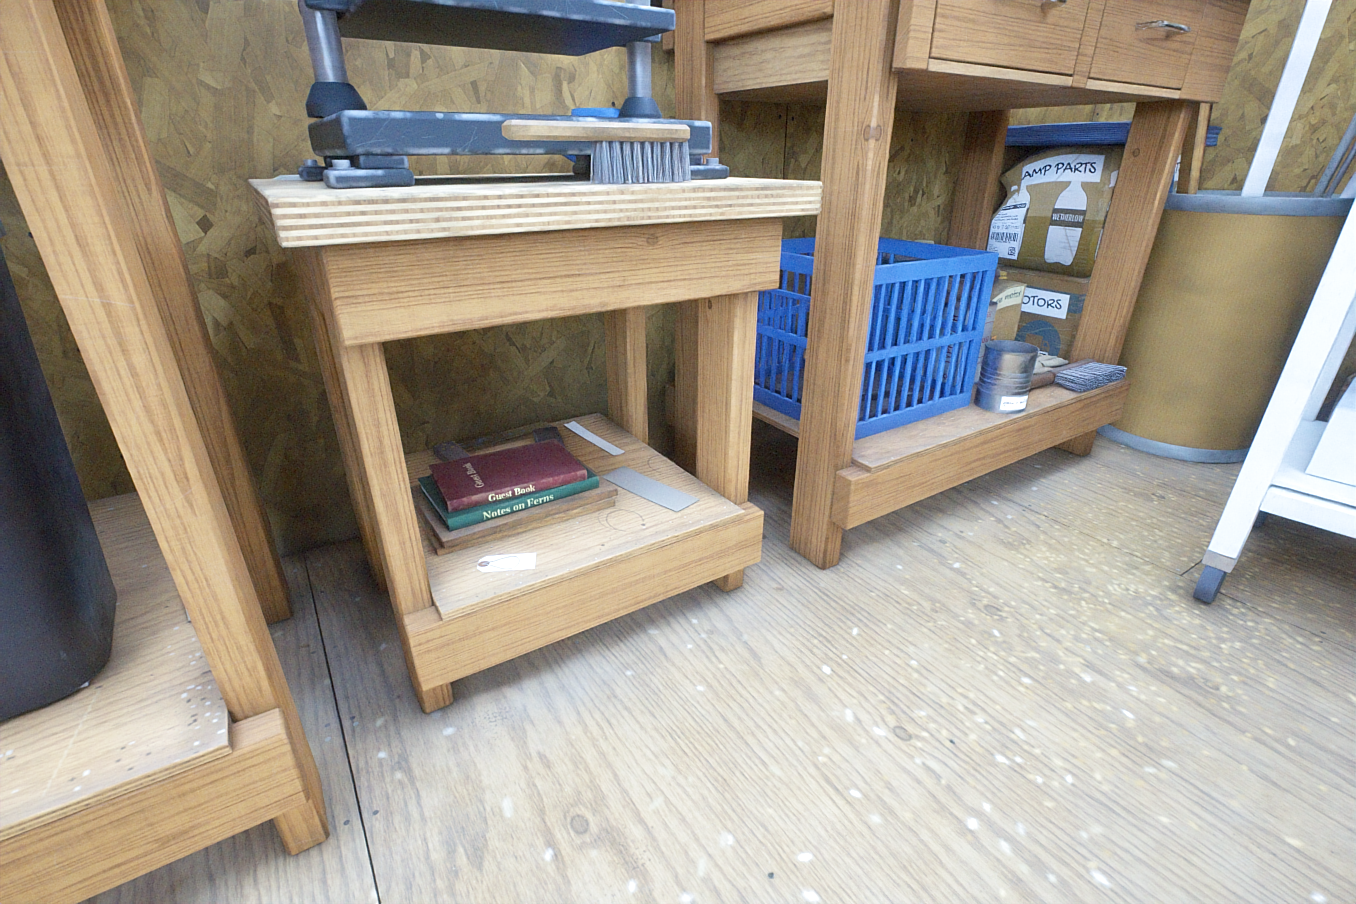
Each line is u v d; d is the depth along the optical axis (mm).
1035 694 826
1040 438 1251
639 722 788
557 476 887
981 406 1205
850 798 693
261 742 531
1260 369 1362
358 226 508
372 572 1027
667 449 1485
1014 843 645
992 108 1318
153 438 446
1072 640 919
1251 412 1407
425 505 881
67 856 479
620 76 1123
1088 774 718
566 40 781
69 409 880
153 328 446
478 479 877
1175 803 685
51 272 390
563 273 646
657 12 702
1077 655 891
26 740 515
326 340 848
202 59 827
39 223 378
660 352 1379
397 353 1089
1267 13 1556
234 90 854
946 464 1094
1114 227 1319
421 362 1116
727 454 923
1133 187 1275
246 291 942
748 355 868
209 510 483
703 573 919
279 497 1068
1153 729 774
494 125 639
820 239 909
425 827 661
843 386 940
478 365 1173
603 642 919
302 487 1083
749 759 739
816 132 1392
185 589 491
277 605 941
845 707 809
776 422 1147
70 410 881
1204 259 1332
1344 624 949
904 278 990
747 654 897
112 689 565
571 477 896
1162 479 1382
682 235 704
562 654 896
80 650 553
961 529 1197
